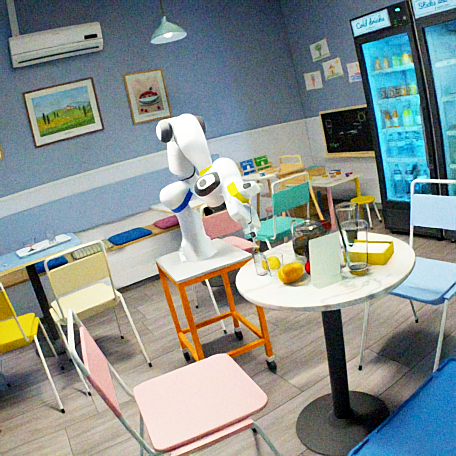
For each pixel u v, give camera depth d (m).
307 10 4.284
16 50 3.076
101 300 2.234
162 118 4.068
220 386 1.243
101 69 3.690
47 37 3.194
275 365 1.990
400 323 2.135
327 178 4.215
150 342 2.603
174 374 1.363
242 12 4.382
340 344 1.385
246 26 4.435
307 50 4.547
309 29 4.382
